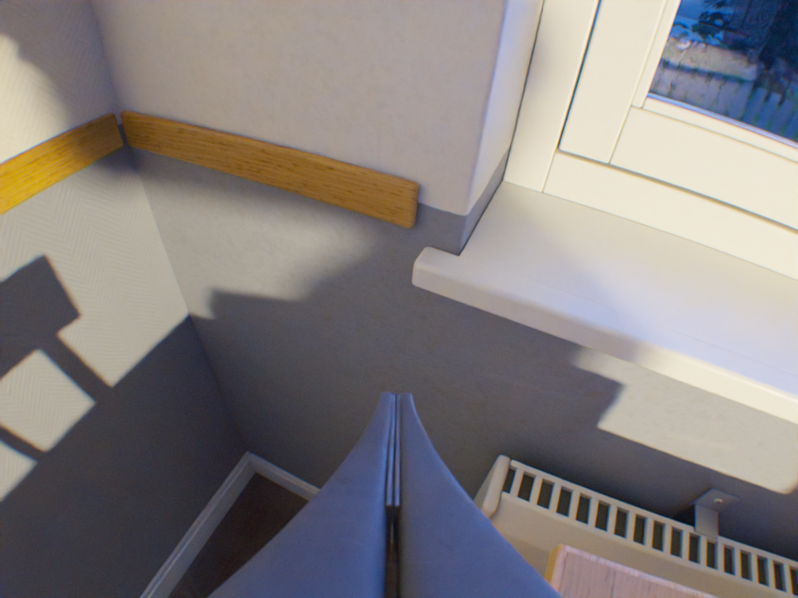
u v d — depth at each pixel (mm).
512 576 57
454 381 463
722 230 383
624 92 353
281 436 802
